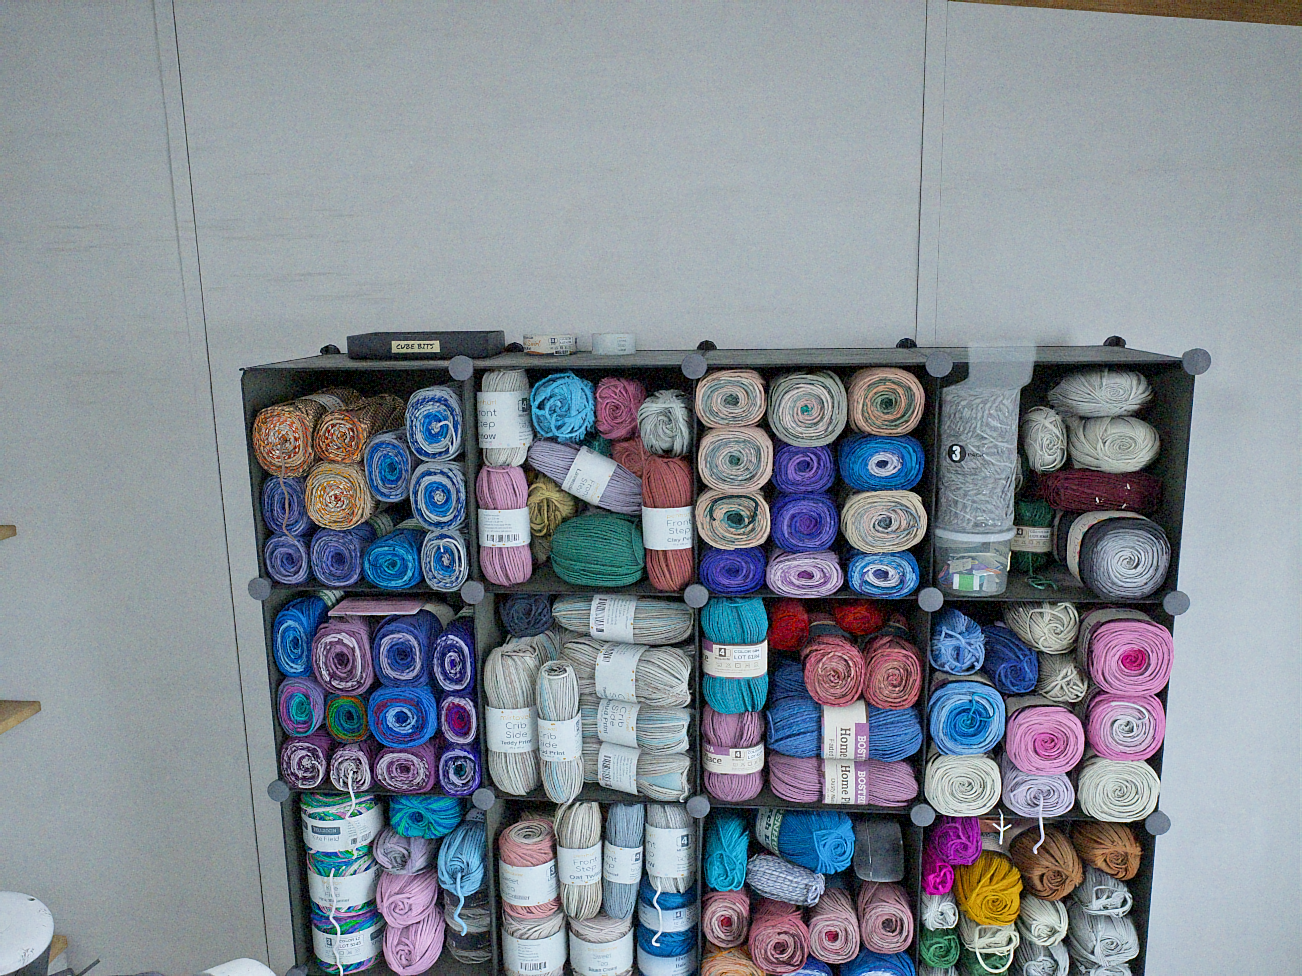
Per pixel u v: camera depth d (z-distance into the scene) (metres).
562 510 1.419
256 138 1.690
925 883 1.432
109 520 1.851
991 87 1.559
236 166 1.703
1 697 1.945
